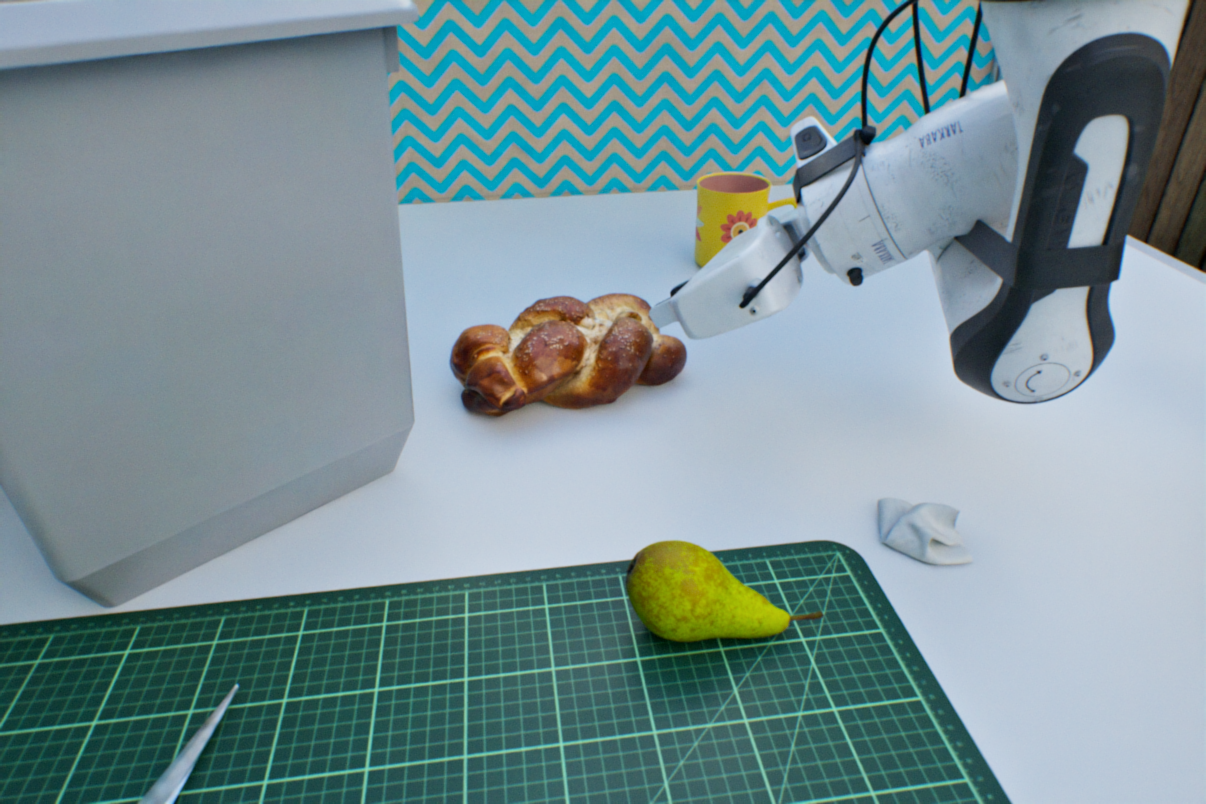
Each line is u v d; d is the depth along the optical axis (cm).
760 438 67.5
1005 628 49.5
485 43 112.3
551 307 73.2
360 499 61.0
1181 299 90.3
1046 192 45.7
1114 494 60.6
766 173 127.6
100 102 38.9
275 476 54.6
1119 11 40.7
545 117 118.5
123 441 46.3
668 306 64.8
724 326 57.0
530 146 120.4
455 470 64.0
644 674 46.5
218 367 48.6
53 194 39.0
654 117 120.7
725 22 115.2
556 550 55.9
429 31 110.6
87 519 46.6
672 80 118.3
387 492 61.7
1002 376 54.5
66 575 47.2
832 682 45.9
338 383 55.2
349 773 41.3
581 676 46.4
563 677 46.4
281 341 50.9
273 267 48.5
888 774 41.0
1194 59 196.0
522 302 91.3
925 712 44.1
